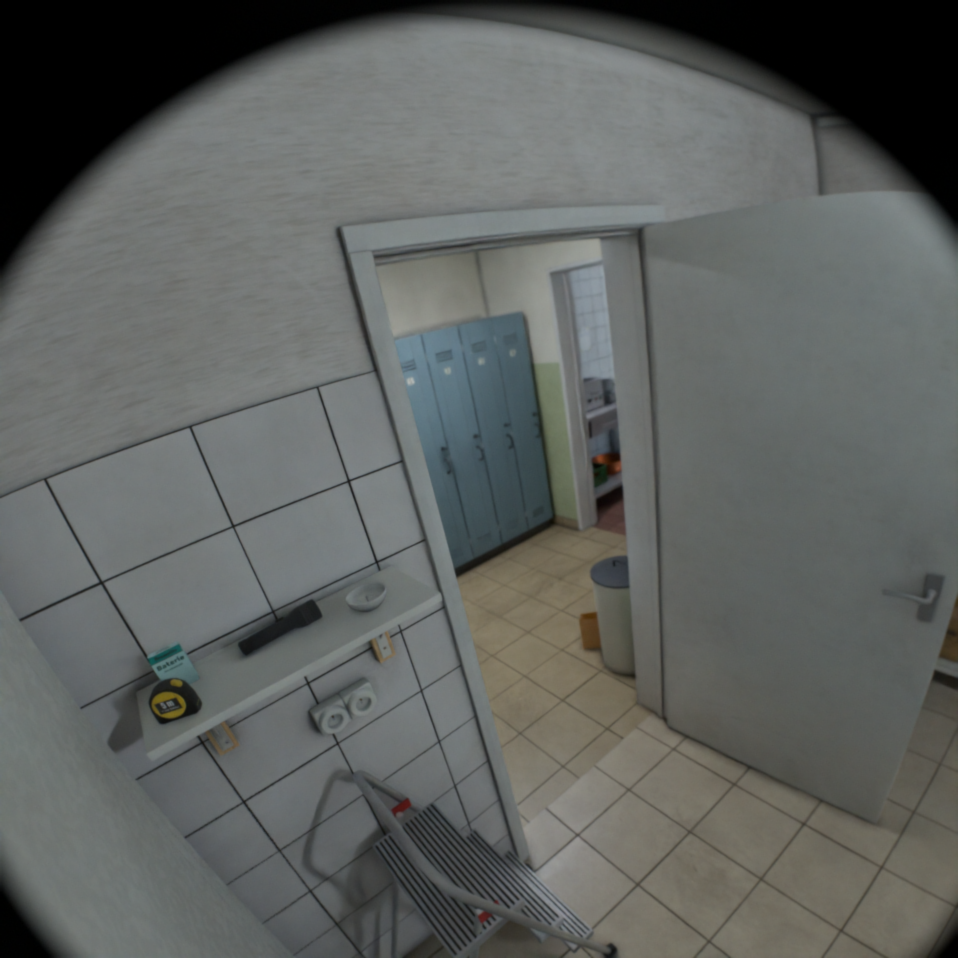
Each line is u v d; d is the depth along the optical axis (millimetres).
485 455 3828
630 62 1176
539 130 1090
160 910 618
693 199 1479
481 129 1006
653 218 1372
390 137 902
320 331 946
